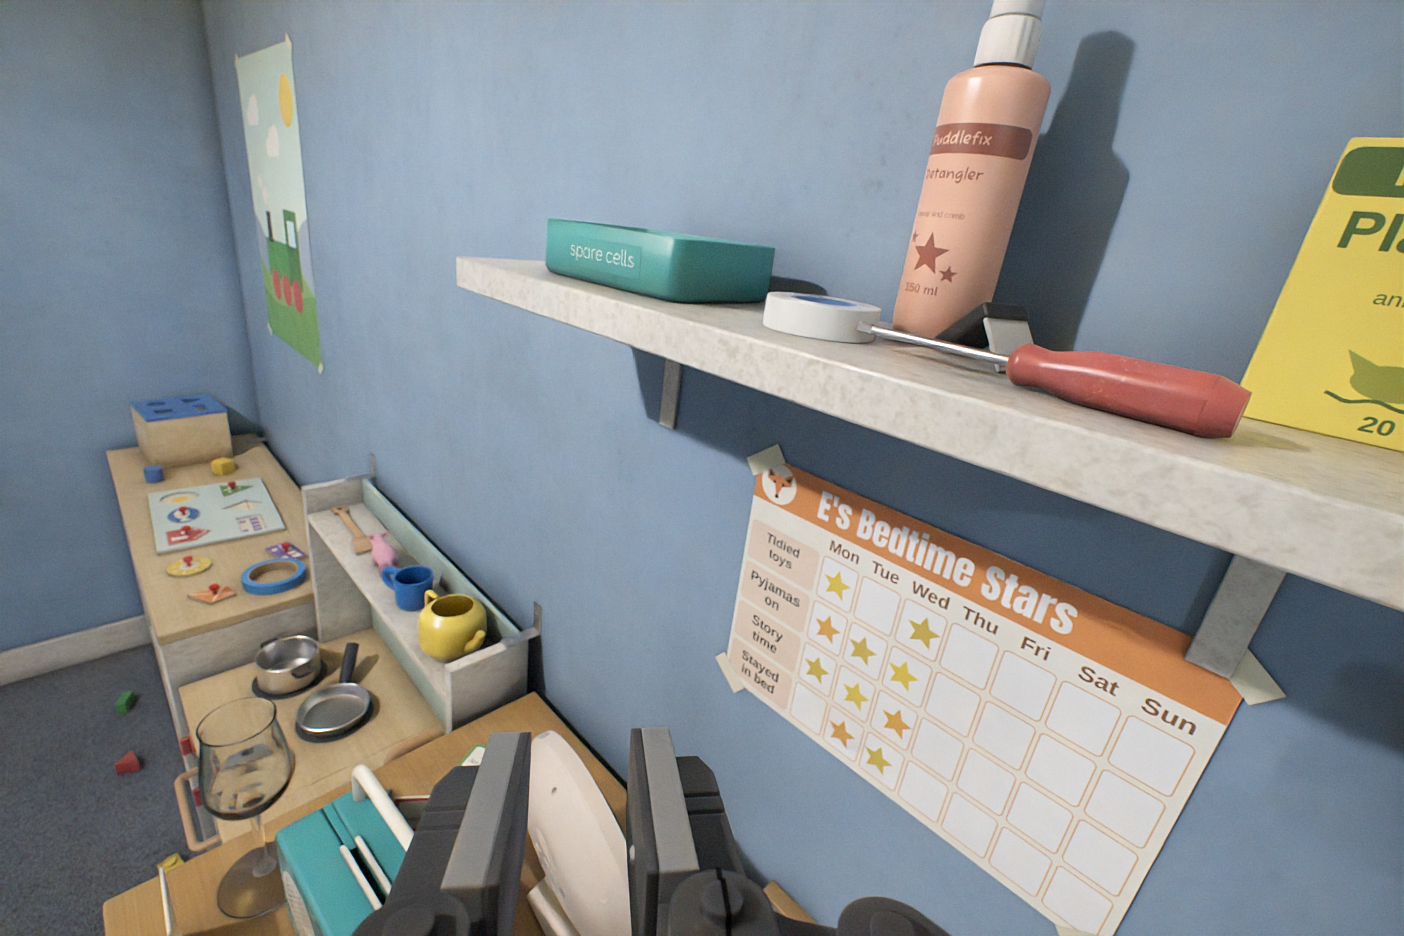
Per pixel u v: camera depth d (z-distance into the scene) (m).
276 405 1.621
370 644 1.181
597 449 0.617
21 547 1.550
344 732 0.986
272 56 1.138
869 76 0.359
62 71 1.343
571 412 0.639
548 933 0.511
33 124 1.339
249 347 1.740
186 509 1.326
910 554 0.390
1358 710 0.258
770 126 0.412
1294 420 0.218
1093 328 0.302
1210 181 0.263
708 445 0.505
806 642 0.464
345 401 1.187
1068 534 0.325
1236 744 0.289
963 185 0.270
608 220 0.546
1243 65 0.250
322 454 1.375
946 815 0.404
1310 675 0.267
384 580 0.885
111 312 1.524
